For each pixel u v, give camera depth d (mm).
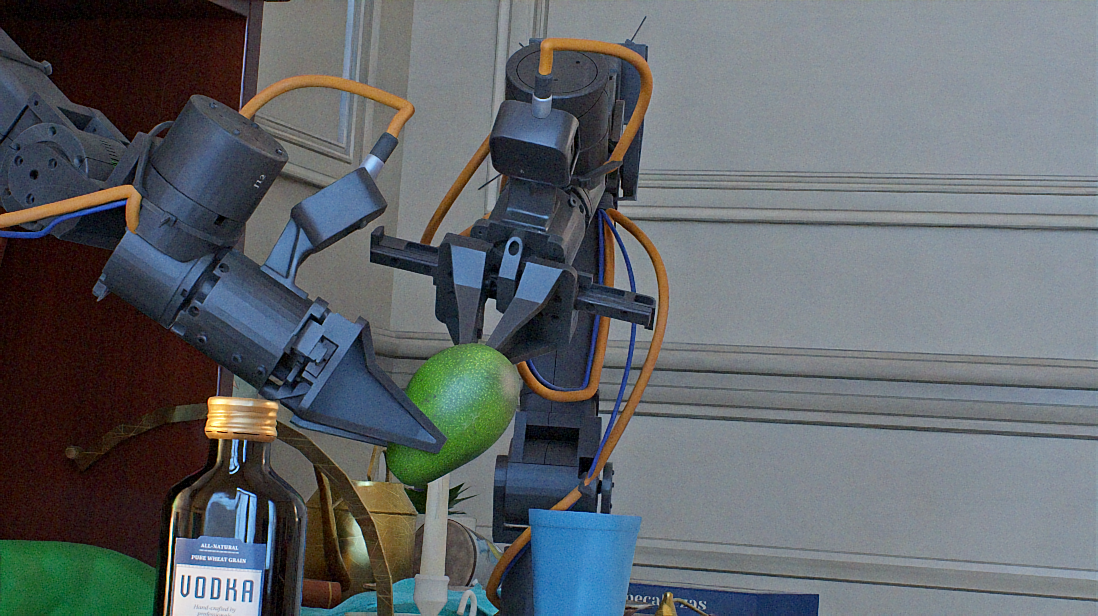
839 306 3053
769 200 3091
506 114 1396
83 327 1939
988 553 2955
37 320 1955
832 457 3037
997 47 3014
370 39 3163
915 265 3024
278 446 2990
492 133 1395
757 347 3072
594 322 1714
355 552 2640
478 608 2240
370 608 2112
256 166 1299
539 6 3235
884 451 3014
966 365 2961
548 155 1395
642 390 1650
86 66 1962
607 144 1489
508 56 3240
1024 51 3001
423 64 3295
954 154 3020
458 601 2341
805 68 3100
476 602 2165
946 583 2963
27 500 1941
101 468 1920
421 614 2075
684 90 3156
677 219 3128
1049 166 2976
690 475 3101
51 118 1342
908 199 3027
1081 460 2927
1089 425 2918
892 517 3002
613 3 3204
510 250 1425
